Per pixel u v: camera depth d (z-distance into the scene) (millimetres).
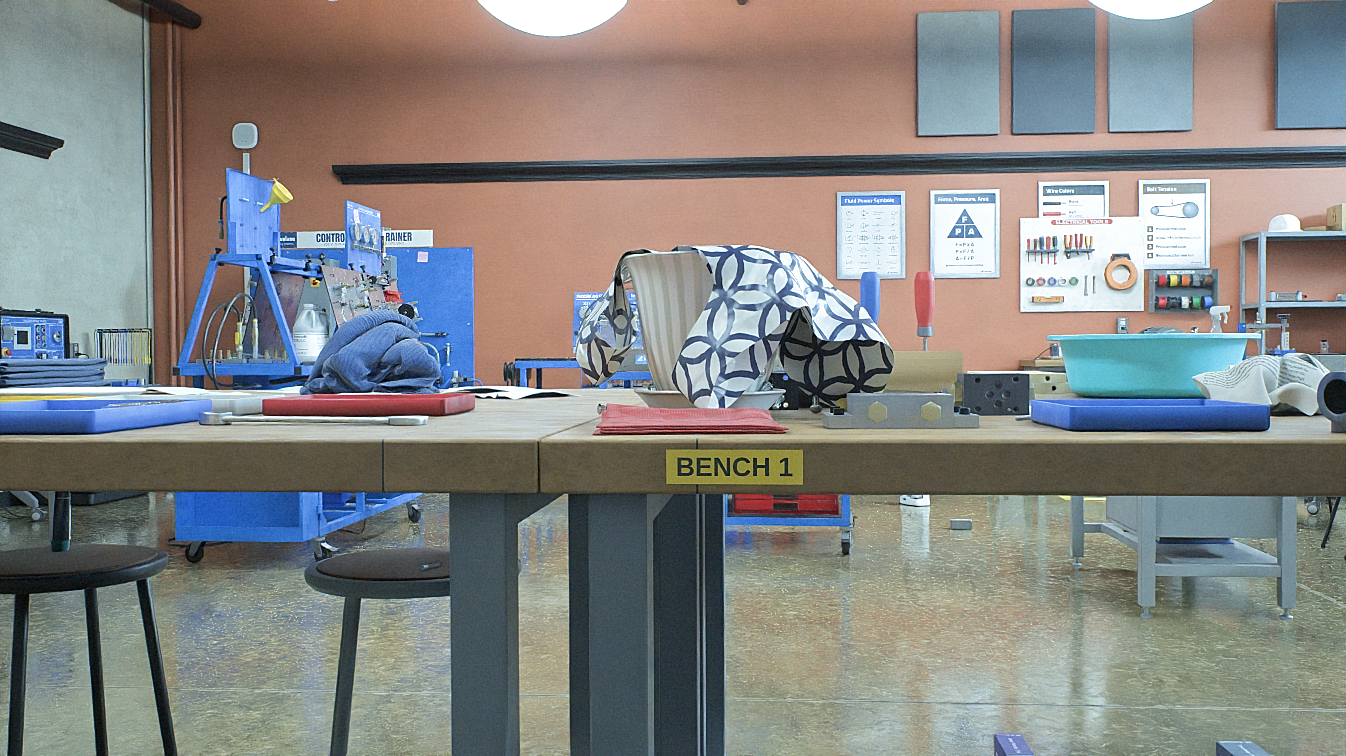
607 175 9636
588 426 1187
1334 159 9158
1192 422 1064
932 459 992
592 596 1054
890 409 1128
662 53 9602
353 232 6842
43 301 8453
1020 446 986
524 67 9698
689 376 1250
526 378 8693
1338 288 9201
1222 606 4711
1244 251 9233
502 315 9753
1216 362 1737
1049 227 9359
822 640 4194
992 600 4848
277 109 9877
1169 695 3503
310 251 9414
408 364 2026
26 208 8268
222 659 3978
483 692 1063
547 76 9684
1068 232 9347
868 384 1375
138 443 1049
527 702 3469
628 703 1053
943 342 9460
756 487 1005
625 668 1052
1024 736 3139
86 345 8971
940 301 9456
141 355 9736
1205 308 9284
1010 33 9371
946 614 4596
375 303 6869
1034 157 9289
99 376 2371
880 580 5284
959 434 1044
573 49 9662
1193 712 3338
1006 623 4439
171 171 9836
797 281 1285
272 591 5115
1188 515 4553
